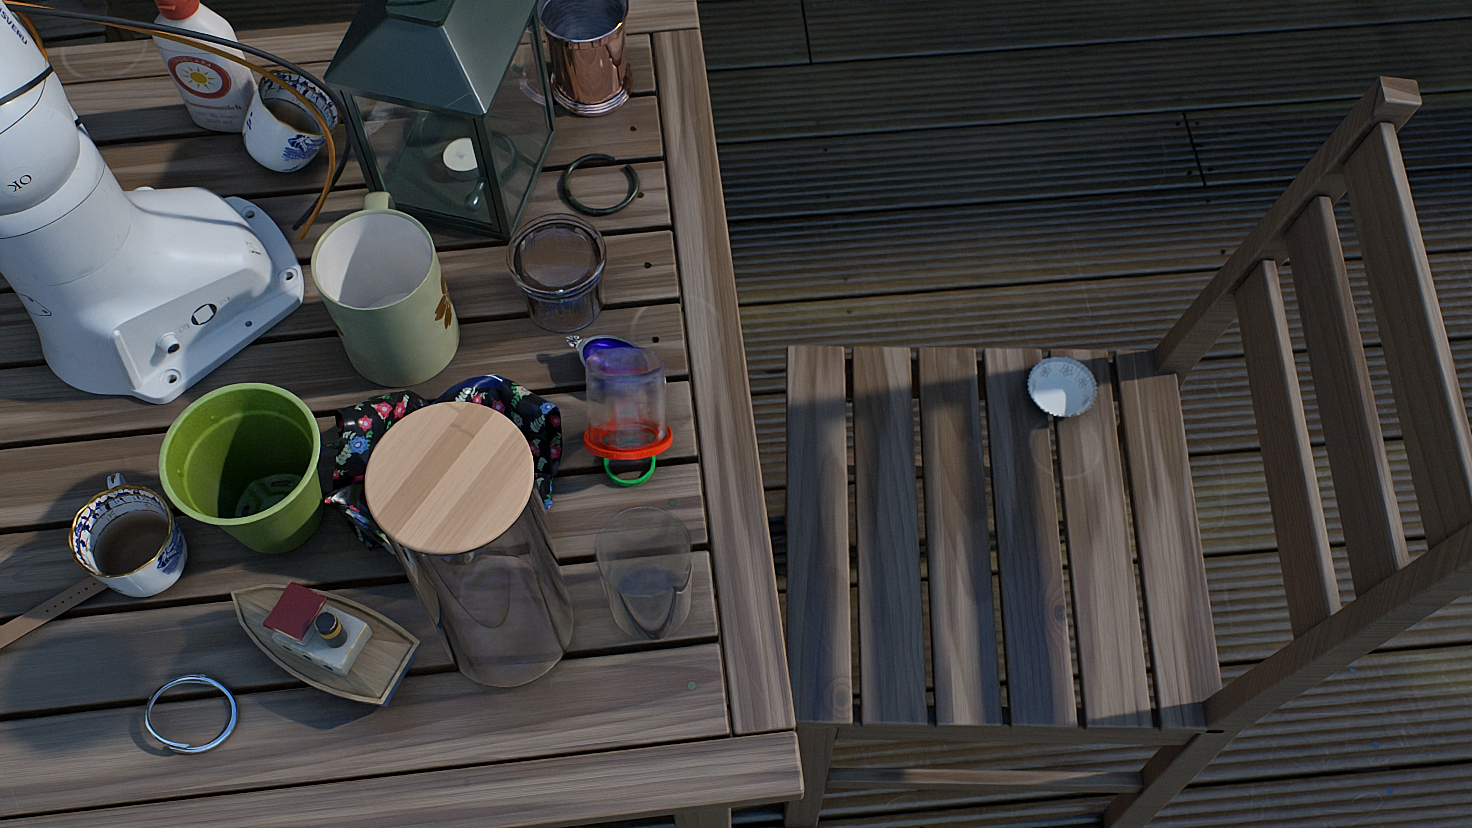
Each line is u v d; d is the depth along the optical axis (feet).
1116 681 4.627
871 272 7.127
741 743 3.579
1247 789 5.921
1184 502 4.922
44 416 4.019
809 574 4.803
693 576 3.788
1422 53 7.773
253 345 4.126
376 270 4.073
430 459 2.938
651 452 3.790
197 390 4.056
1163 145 7.491
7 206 3.080
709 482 3.916
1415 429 3.667
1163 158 7.445
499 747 3.576
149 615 3.742
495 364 4.092
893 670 4.647
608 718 3.610
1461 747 5.999
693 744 3.579
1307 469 4.193
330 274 3.910
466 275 4.235
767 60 7.766
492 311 4.176
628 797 3.517
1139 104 7.615
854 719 4.632
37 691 3.647
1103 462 4.995
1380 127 3.952
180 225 3.935
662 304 4.227
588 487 3.910
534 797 3.518
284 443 3.802
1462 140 7.493
